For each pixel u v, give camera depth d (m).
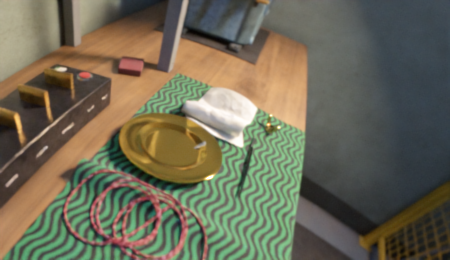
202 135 0.382
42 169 0.366
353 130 0.834
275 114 0.450
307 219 1.200
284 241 0.312
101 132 0.401
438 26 0.409
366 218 1.069
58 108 0.346
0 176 0.299
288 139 0.411
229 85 0.490
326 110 0.857
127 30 0.621
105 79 0.384
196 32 0.633
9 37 0.433
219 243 0.307
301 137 0.415
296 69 0.577
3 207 0.338
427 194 0.761
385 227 0.985
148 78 0.484
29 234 0.318
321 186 1.141
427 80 0.521
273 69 0.557
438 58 0.460
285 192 0.349
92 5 0.553
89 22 0.589
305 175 1.162
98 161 0.369
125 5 0.659
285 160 0.383
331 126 0.891
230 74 0.516
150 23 0.659
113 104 0.437
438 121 0.573
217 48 0.581
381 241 0.997
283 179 0.362
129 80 0.478
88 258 0.304
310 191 1.209
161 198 0.324
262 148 0.395
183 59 0.538
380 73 0.614
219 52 0.576
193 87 0.473
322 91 0.810
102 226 0.322
